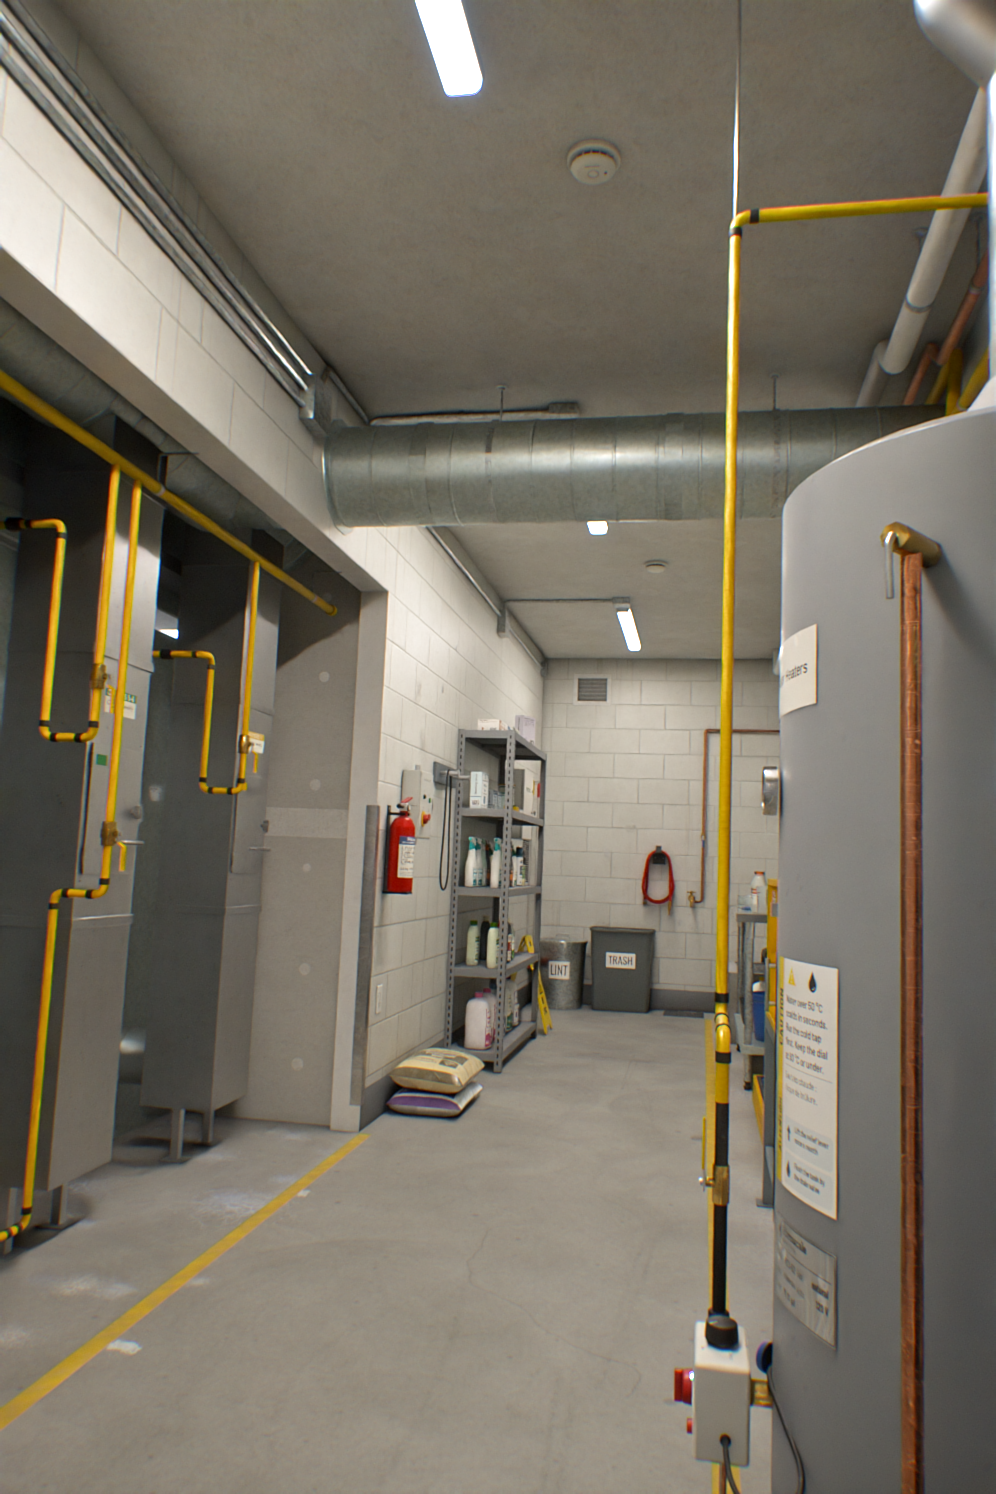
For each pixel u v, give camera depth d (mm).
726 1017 1734
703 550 5559
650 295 3108
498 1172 3689
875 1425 1116
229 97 2364
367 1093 4246
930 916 1127
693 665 8409
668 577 6100
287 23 2146
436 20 2057
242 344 2984
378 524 3779
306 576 4538
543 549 5658
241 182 2662
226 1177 3505
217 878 3747
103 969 2976
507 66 2237
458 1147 3989
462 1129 4259
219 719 3818
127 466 2783
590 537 5418
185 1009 3710
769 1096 3481
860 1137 1167
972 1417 1045
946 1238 1080
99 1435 1940
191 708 3844
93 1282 2618
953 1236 1075
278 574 3781
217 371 2837
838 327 3245
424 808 4685
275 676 4509
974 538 1141
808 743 1310
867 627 1226
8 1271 2663
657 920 8224
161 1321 2418
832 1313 1180
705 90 2282
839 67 2202
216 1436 1952
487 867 6004
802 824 1313
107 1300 2517
